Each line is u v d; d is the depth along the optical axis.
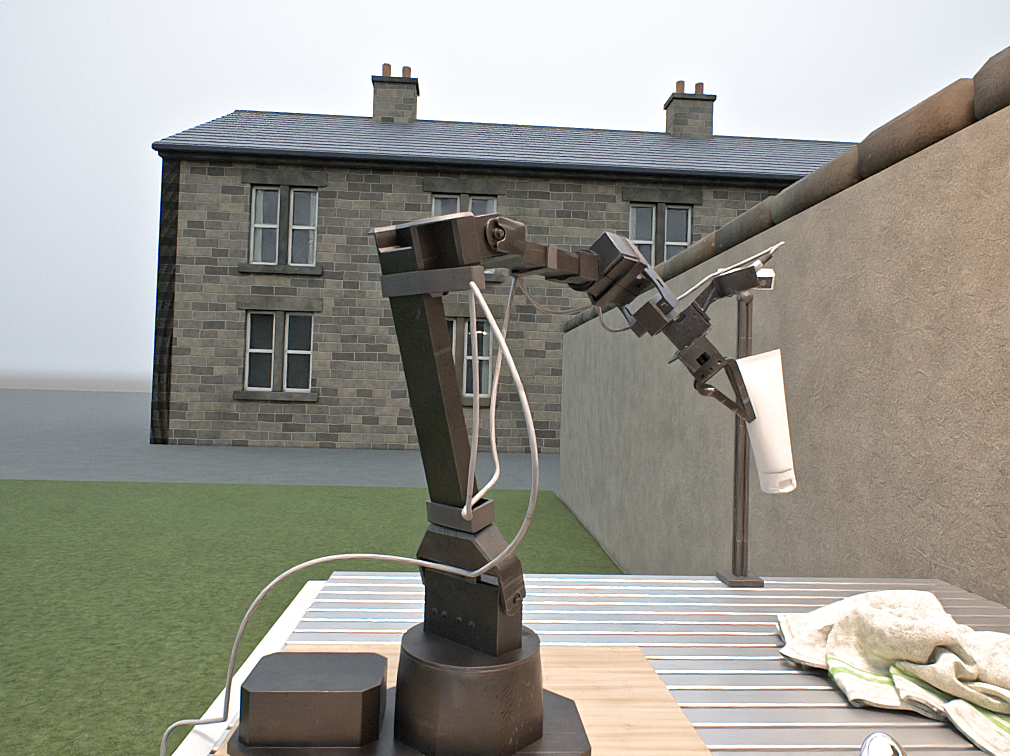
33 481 6.540
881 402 1.561
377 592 1.035
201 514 5.193
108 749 1.891
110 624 2.842
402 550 4.254
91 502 5.550
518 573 0.573
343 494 6.315
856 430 1.657
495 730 0.539
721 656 0.821
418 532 4.786
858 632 0.769
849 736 0.637
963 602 1.070
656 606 1.005
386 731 0.580
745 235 2.349
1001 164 1.231
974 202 1.294
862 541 1.618
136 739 1.948
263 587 3.411
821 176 1.847
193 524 4.830
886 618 0.741
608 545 4.336
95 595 3.210
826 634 0.800
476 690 0.540
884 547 1.534
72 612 2.972
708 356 0.762
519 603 0.580
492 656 0.564
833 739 0.630
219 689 2.277
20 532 4.434
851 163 1.735
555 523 5.249
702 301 0.797
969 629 0.808
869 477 1.598
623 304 0.813
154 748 1.903
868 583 1.167
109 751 1.882
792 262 2.008
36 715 2.068
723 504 2.474
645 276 0.794
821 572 1.795
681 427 2.972
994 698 0.680
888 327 1.544
